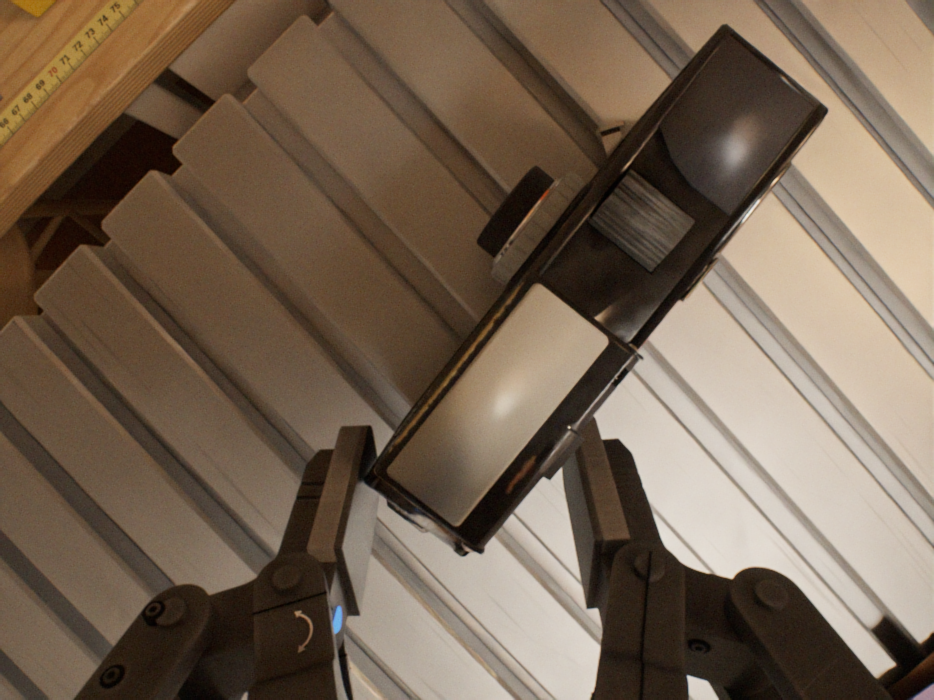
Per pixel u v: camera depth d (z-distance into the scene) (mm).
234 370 200
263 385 188
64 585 197
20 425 203
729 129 111
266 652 87
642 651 84
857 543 186
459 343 185
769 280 179
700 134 111
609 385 110
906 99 173
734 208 112
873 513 185
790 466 184
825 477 184
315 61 178
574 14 174
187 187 195
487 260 182
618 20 175
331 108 179
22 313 613
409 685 196
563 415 110
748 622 87
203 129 181
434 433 111
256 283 186
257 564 196
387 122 179
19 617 199
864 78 173
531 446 111
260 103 192
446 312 196
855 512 185
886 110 175
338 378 187
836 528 186
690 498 186
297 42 178
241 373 188
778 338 189
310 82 179
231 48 369
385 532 203
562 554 190
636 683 76
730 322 181
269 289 189
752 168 112
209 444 190
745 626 88
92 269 187
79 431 192
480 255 182
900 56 172
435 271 183
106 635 198
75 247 1061
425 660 195
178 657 87
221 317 187
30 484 194
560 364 109
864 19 171
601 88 176
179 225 184
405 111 190
